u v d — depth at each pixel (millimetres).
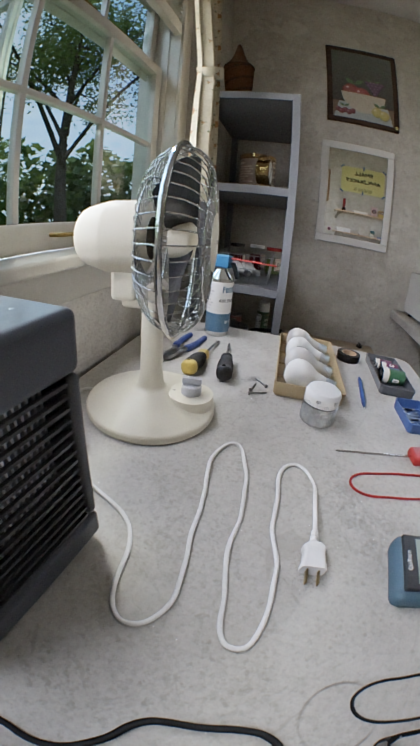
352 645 156
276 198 1040
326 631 175
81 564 242
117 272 423
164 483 356
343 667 137
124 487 345
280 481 363
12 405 154
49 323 170
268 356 735
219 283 787
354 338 1589
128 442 423
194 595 222
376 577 218
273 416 501
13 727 76
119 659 159
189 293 522
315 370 565
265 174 983
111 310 703
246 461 399
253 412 511
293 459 402
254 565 252
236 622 196
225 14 980
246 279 1239
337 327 1605
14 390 153
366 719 80
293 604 208
